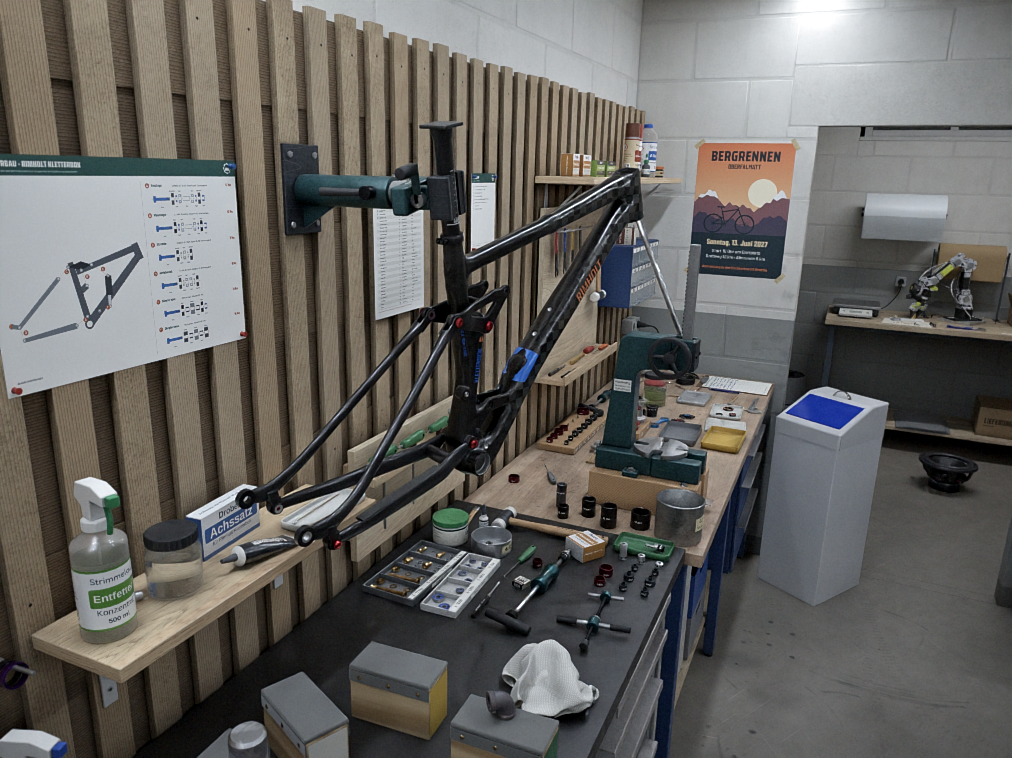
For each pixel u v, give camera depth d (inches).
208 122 46.83
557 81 103.56
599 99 113.73
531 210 95.39
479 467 58.75
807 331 233.18
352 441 65.98
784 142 131.15
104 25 39.73
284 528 52.60
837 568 134.35
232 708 52.06
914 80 121.30
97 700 44.88
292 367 57.14
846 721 104.81
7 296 36.93
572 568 71.51
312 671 56.07
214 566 47.62
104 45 39.88
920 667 116.80
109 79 40.39
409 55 67.06
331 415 62.43
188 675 52.42
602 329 130.97
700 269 142.00
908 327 198.46
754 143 133.13
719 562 113.71
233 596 44.61
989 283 210.57
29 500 39.36
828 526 129.10
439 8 73.65
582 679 55.86
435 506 82.50
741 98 132.36
